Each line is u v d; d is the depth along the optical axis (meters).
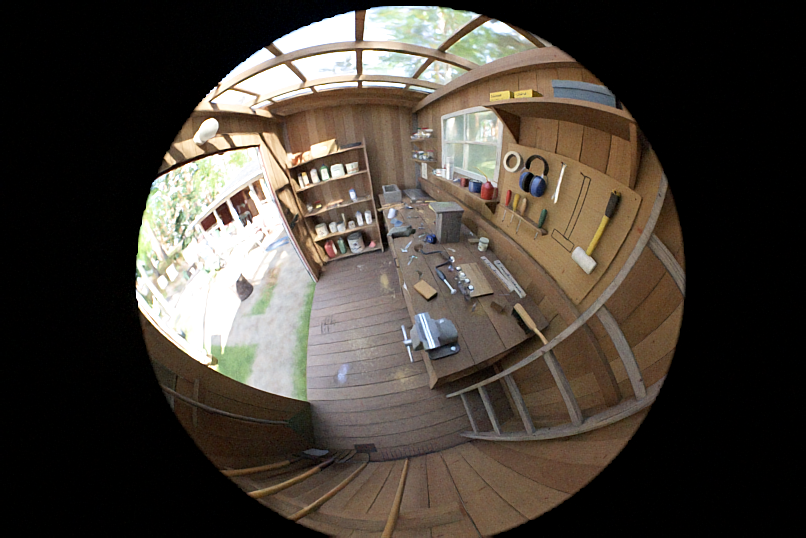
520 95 0.226
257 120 0.537
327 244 2.240
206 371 0.240
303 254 1.800
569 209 0.394
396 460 0.734
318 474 0.352
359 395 1.136
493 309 0.719
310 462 0.491
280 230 3.850
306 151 1.365
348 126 1.316
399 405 1.077
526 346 0.807
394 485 0.326
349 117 1.228
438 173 1.298
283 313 1.774
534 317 0.655
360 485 0.312
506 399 0.995
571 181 0.334
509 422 0.797
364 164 1.751
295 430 0.577
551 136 0.315
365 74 0.526
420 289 0.802
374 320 1.700
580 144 0.217
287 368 1.251
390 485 0.327
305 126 1.115
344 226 2.136
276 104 0.579
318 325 1.657
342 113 1.160
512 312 0.694
